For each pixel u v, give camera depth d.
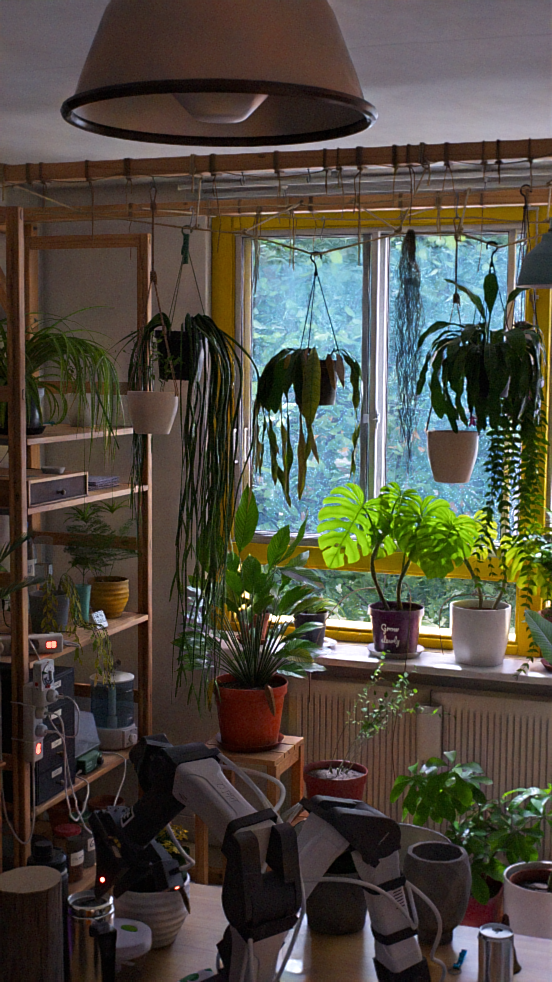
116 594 4.460
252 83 0.756
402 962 2.063
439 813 3.786
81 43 2.695
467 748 4.516
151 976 2.349
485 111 3.398
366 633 4.793
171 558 4.977
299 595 4.097
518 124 3.582
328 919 2.520
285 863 1.763
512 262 4.529
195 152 4.116
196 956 2.429
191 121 0.941
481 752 4.497
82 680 5.162
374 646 4.604
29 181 3.597
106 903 2.211
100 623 4.237
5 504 3.839
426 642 4.713
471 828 3.833
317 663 4.578
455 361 3.330
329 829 1.981
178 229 4.840
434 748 4.512
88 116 0.884
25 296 4.620
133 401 3.508
